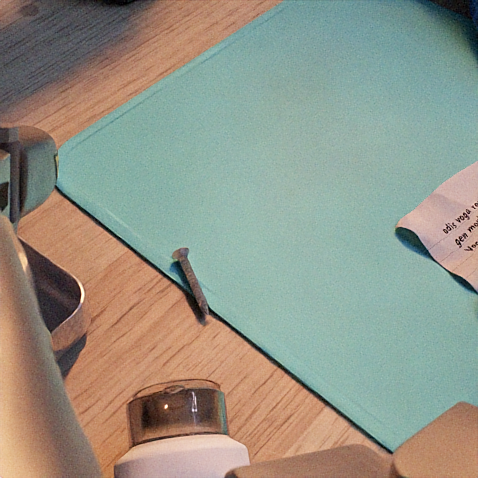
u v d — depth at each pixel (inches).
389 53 15.27
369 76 14.77
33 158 6.58
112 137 13.60
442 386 10.24
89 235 12.15
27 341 2.63
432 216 12.17
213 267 11.62
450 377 10.33
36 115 14.12
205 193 12.67
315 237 12.02
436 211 12.30
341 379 10.32
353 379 10.32
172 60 15.25
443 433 3.88
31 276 3.37
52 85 14.72
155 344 10.78
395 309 11.09
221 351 10.70
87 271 11.66
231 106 14.17
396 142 13.50
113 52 15.43
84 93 14.55
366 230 12.11
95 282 11.52
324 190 12.71
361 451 3.63
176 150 13.37
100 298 11.32
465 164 13.12
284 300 11.20
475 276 11.32
